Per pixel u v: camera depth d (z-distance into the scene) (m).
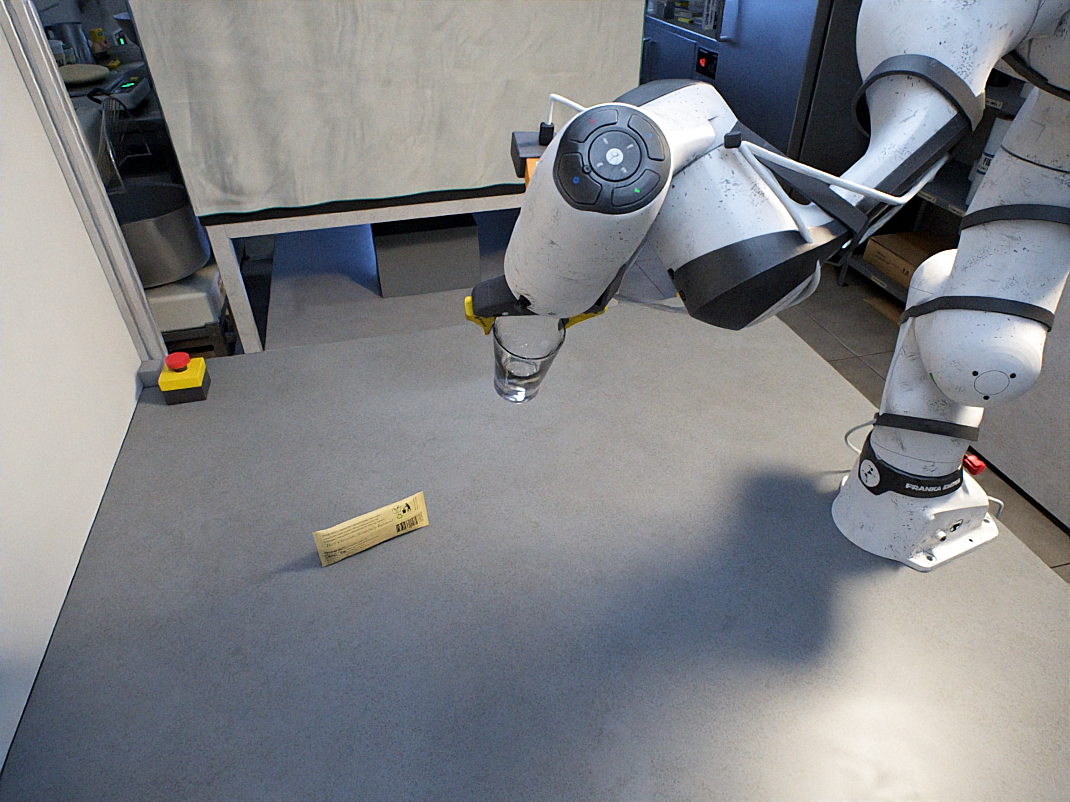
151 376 1.298
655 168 0.410
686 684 0.803
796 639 0.850
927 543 0.942
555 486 1.075
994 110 2.680
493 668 0.823
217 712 0.783
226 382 1.319
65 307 1.043
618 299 0.577
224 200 1.913
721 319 0.485
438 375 1.329
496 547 0.976
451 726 0.766
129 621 0.884
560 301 0.530
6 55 0.982
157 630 0.872
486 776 0.722
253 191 1.911
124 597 0.914
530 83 1.937
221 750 0.748
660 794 0.706
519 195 2.145
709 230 0.460
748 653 0.835
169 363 1.231
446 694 0.797
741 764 0.729
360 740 0.755
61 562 0.919
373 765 0.733
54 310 1.007
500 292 0.614
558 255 0.459
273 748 0.749
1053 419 1.882
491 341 1.428
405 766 0.732
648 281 3.199
